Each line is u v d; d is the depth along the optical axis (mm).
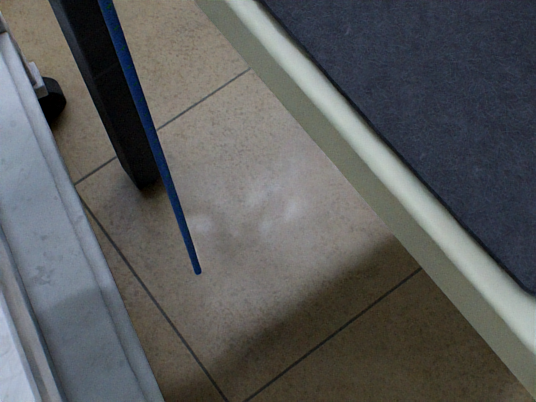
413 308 994
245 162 1066
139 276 1015
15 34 1140
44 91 1019
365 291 1003
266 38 259
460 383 962
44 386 261
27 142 838
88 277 787
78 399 747
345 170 264
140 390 752
